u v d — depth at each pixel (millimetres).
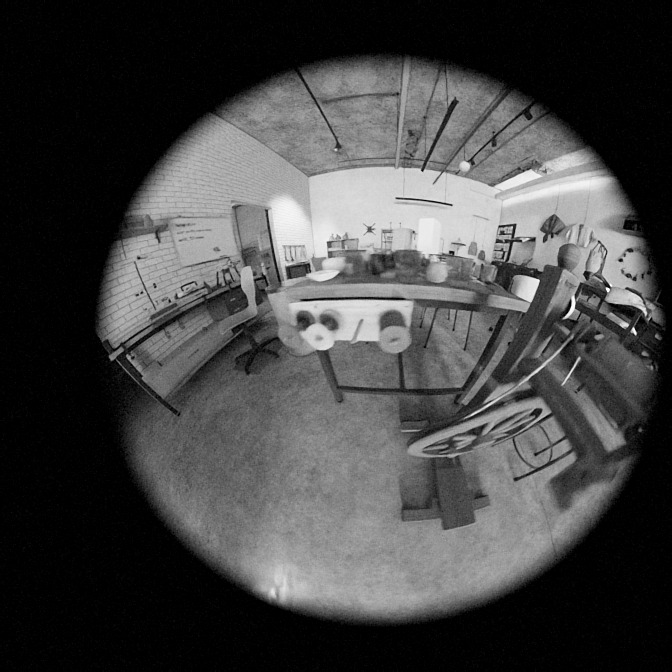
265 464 450
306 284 406
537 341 173
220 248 1030
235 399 728
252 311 995
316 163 1774
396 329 313
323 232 3335
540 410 224
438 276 375
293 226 2463
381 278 436
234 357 1114
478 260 3510
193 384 720
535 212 1461
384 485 453
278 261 2355
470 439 291
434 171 2154
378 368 1092
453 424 218
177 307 483
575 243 870
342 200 2790
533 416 257
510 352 228
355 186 2553
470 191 2326
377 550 214
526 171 982
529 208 1562
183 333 748
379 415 768
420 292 374
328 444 607
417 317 1864
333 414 760
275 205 1725
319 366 1094
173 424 365
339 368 1084
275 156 1107
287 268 2591
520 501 256
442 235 3242
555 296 123
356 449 598
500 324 458
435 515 306
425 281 418
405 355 1221
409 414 769
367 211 2994
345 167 2121
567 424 85
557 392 123
